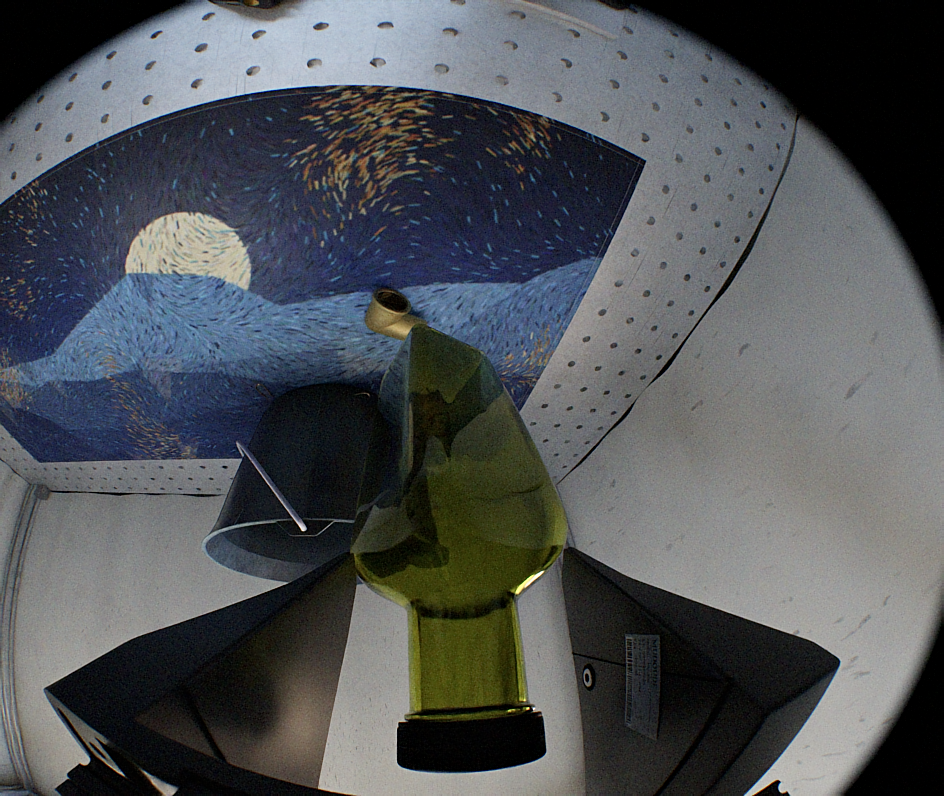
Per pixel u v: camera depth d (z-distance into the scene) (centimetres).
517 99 13.6
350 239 27.7
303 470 34.7
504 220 26.2
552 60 8.3
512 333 40.0
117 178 14.1
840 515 15.7
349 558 9.6
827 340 15.2
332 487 33.6
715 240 22.9
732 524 33.1
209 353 38.1
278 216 24.1
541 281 32.8
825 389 17.3
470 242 28.7
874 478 10.8
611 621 5.8
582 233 26.6
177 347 36.0
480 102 14.3
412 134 17.8
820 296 13.8
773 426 26.0
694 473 40.3
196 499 72.6
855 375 12.2
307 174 20.6
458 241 28.6
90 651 47.0
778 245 16.7
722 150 10.8
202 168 17.2
